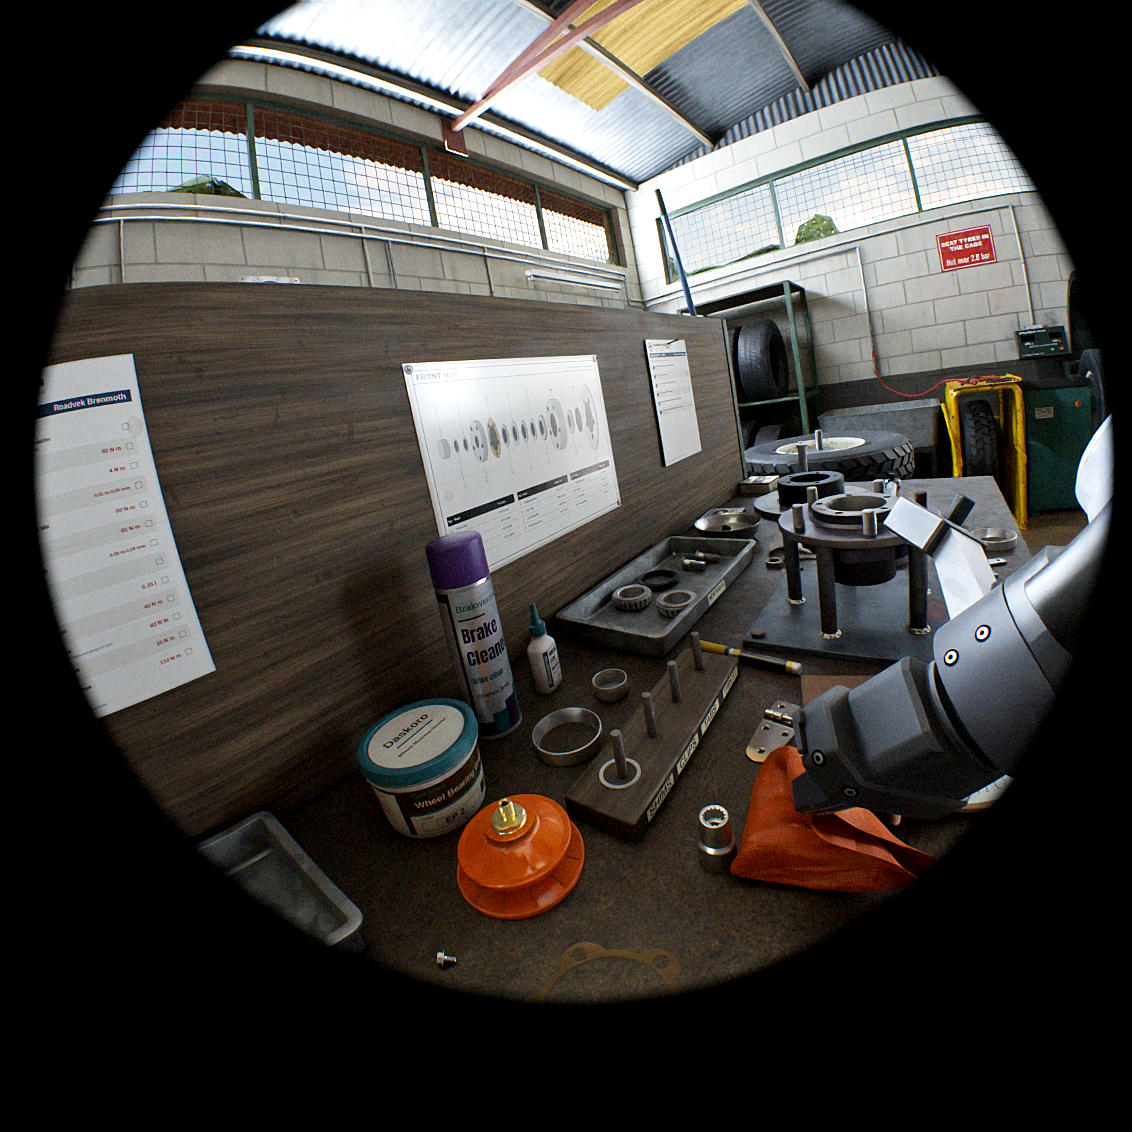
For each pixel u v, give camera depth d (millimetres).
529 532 737
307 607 475
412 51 2399
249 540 436
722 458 1384
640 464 1016
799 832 297
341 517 511
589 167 4046
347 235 2426
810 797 256
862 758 206
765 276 4160
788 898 280
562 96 3158
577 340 867
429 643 587
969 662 177
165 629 366
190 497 397
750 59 3185
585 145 3850
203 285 410
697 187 4342
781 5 2625
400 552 565
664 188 4540
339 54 2232
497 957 272
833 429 3565
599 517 887
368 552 533
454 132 3063
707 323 1362
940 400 3522
